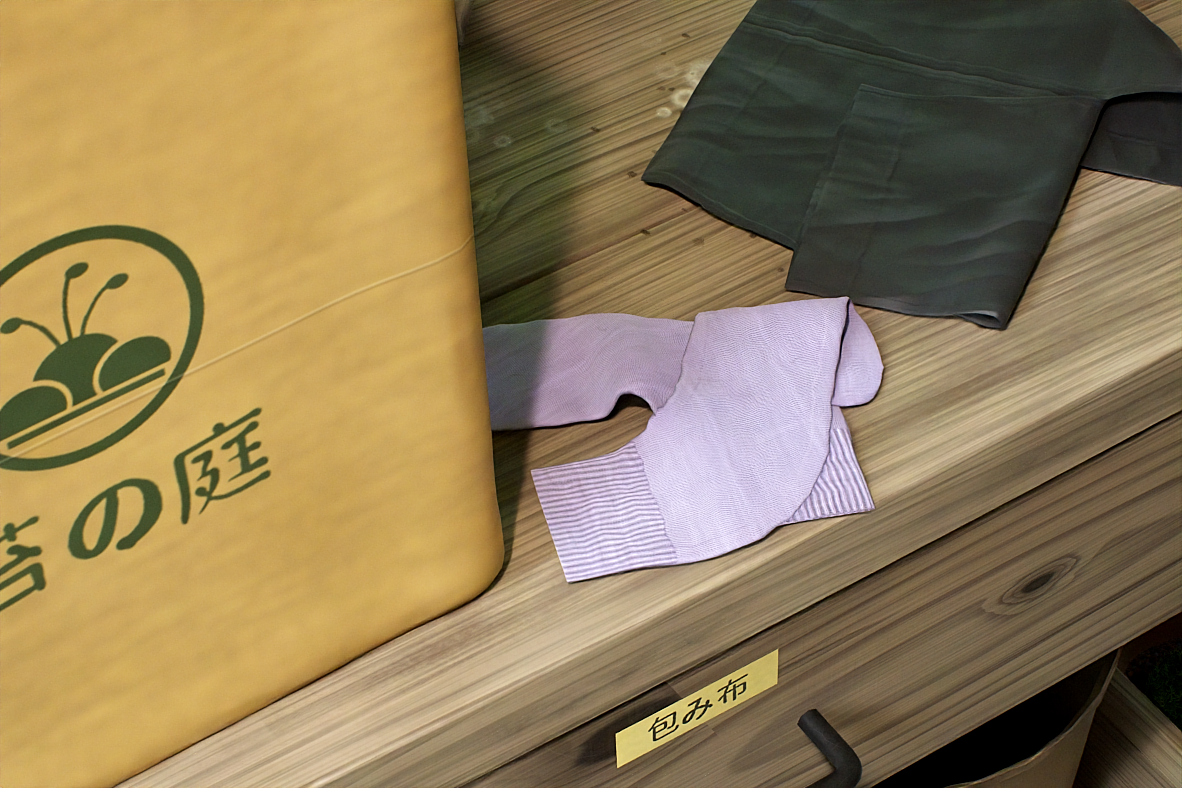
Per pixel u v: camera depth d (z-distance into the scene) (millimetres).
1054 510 1038
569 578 932
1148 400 1021
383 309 817
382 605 901
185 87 719
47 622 812
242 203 757
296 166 761
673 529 946
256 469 826
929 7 1152
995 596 1053
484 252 1056
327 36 738
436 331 834
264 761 885
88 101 702
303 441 832
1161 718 1415
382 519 877
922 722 1082
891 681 1048
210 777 881
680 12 1161
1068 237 1054
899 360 1008
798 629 988
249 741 891
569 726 938
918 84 1116
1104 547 1078
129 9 691
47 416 761
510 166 1092
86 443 776
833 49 1134
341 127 762
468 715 900
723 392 986
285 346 802
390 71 757
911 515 977
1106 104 1104
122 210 732
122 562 816
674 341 1008
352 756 886
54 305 737
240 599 859
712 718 992
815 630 994
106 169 719
